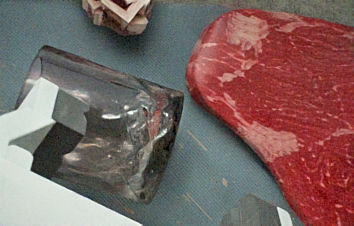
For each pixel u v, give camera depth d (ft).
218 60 1.469
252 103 1.453
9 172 0.358
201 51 1.477
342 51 1.553
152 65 1.496
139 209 1.383
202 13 1.567
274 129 1.447
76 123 0.491
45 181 0.374
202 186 1.429
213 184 1.436
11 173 0.358
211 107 1.435
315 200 1.410
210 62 1.464
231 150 1.471
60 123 0.477
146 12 1.473
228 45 1.490
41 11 1.480
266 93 1.466
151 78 1.486
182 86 1.496
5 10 1.463
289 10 1.627
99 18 1.445
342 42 1.561
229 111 1.437
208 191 1.428
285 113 1.461
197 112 1.483
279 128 1.450
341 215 1.414
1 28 1.447
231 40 1.496
